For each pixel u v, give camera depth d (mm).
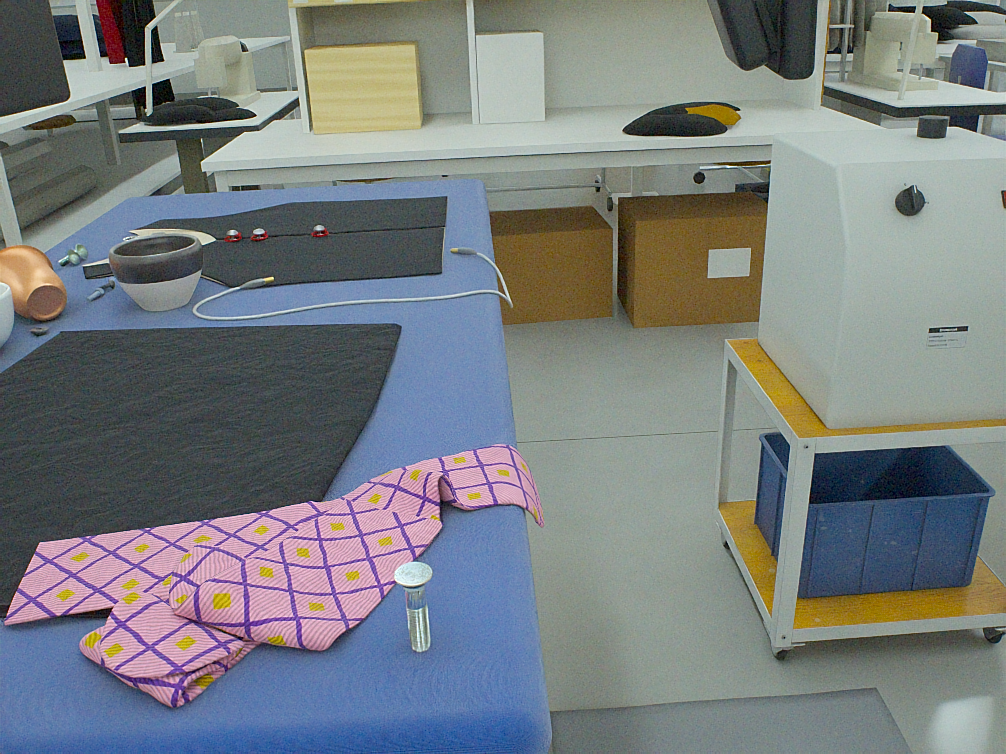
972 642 1760
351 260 1211
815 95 3406
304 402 785
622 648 1795
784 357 1717
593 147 2924
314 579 551
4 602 542
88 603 533
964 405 1518
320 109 3292
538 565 2064
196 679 481
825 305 1497
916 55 3602
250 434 734
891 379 1491
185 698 468
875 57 3969
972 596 1725
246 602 504
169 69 4789
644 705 1638
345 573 560
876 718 1581
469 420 764
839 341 1460
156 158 5308
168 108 3570
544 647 1808
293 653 503
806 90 3489
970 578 1743
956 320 1453
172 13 11322
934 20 5895
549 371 3083
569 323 3503
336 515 618
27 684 485
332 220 1425
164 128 3471
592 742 1563
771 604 1734
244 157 2932
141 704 469
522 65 3308
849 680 1683
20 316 1067
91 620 535
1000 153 1461
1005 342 1473
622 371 3059
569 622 1876
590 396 2887
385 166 2953
